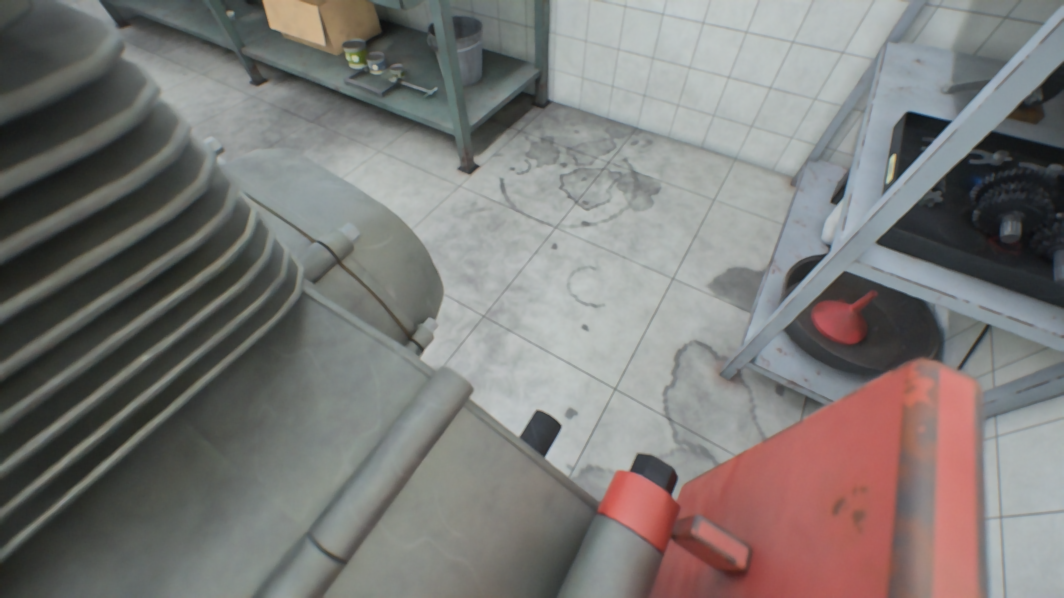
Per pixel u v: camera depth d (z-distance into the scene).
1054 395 0.633
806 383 0.948
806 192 1.344
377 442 0.121
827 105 1.347
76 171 0.085
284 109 1.914
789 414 1.025
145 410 0.113
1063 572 0.521
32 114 0.080
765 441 0.147
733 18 1.317
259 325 0.129
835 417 0.109
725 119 1.557
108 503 0.109
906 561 0.068
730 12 1.310
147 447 0.117
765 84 1.401
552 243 1.383
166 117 0.097
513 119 1.839
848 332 0.990
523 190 1.548
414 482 0.122
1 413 0.083
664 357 1.123
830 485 0.097
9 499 0.091
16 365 0.081
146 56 2.262
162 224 0.093
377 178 1.602
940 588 0.064
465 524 0.124
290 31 1.869
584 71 1.731
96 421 0.101
